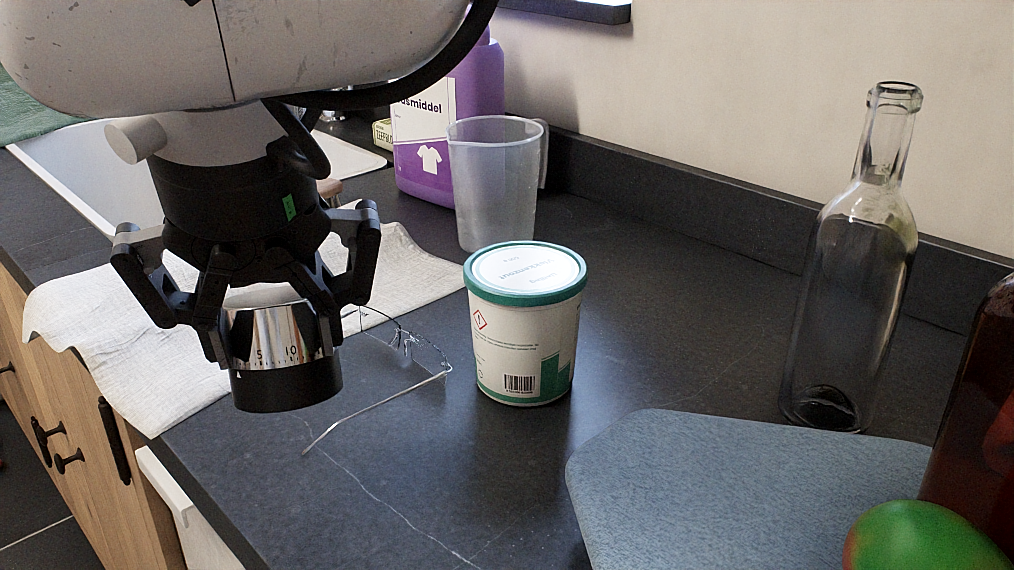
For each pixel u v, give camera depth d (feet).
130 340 2.246
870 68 2.410
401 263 2.830
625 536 1.459
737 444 1.693
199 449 1.946
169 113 1.040
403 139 3.315
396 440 1.972
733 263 2.850
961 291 2.361
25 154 3.963
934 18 2.234
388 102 0.863
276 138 1.123
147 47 0.707
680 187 3.014
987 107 2.208
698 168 2.986
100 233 3.119
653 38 2.962
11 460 6.441
